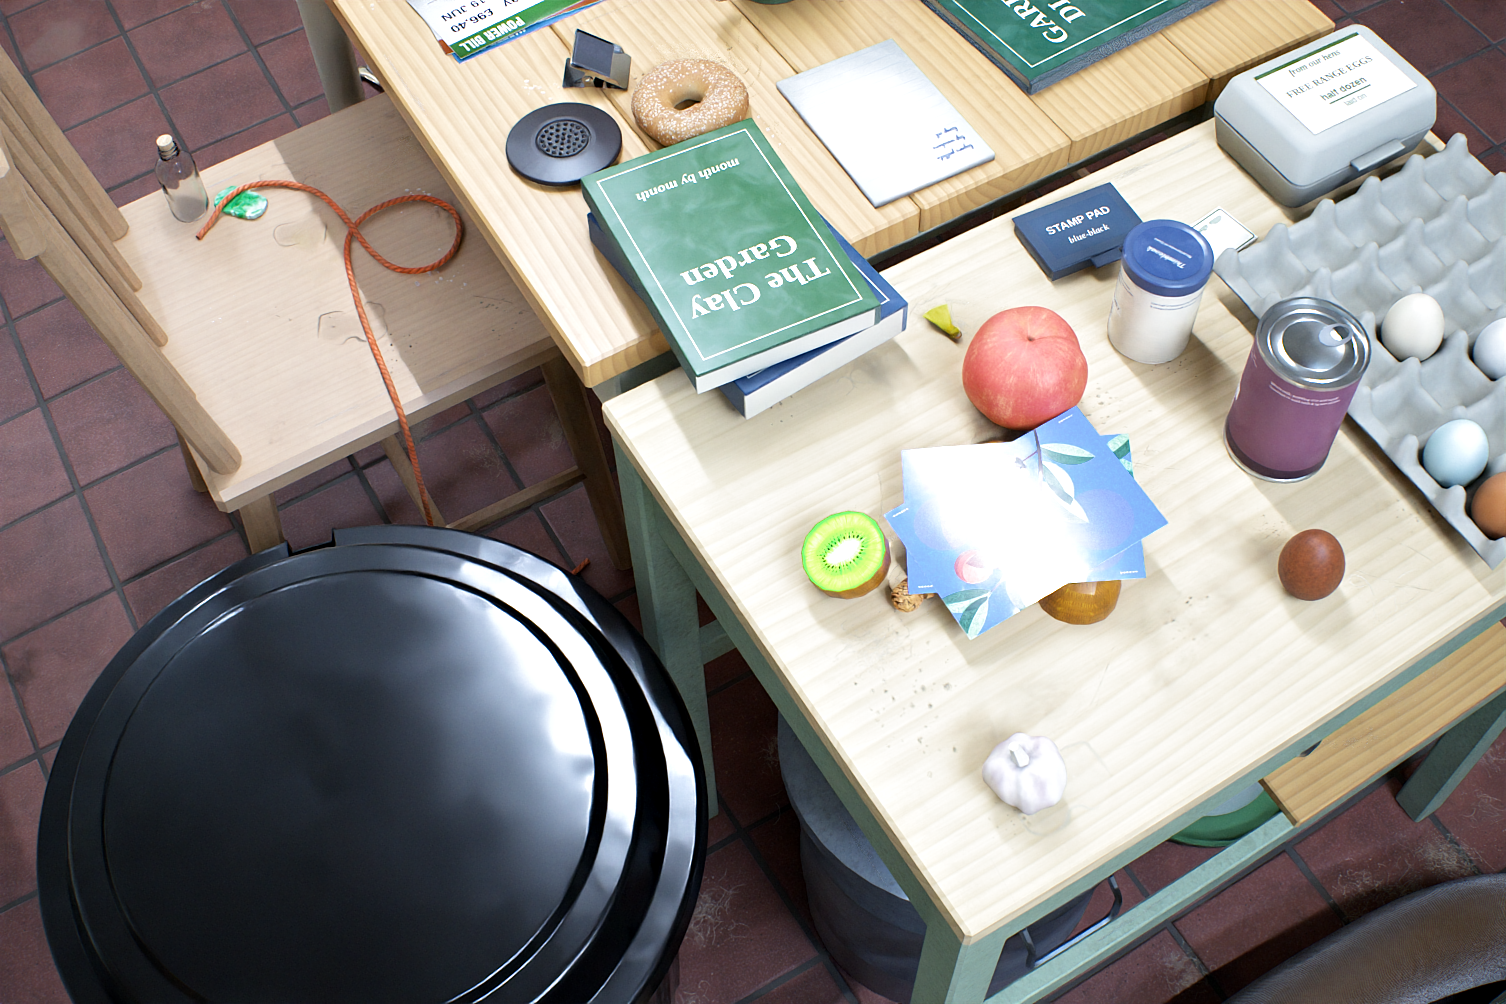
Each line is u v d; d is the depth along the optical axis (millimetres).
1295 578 1062
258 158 1699
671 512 1148
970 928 980
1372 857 1742
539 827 1195
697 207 1193
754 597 1103
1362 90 1253
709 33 1366
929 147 1282
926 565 1087
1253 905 1717
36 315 2178
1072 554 1075
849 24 1369
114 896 1173
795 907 1731
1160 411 1178
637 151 1294
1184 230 1149
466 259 1617
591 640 1288
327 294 1598
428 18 1380
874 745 1045
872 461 1159
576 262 1234
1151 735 1044
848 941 1588
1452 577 1100
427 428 2064
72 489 2025
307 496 2015
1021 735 1002
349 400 1529
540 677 1260
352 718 1244
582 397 1687
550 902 1165
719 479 1153
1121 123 1311
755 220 1186
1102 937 1338
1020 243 1263
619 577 1947
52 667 1891
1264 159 1260
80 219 1507
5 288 2205
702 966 1697
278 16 2486
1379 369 1176
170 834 1194
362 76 2393
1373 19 2448
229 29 2474
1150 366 1199
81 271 1214
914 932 1438
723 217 1188
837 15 1375
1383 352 1172
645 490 1228
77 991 1173
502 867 1179
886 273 1249
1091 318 1223
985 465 1115
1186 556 1114
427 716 1244
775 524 1133
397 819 1200
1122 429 1170
